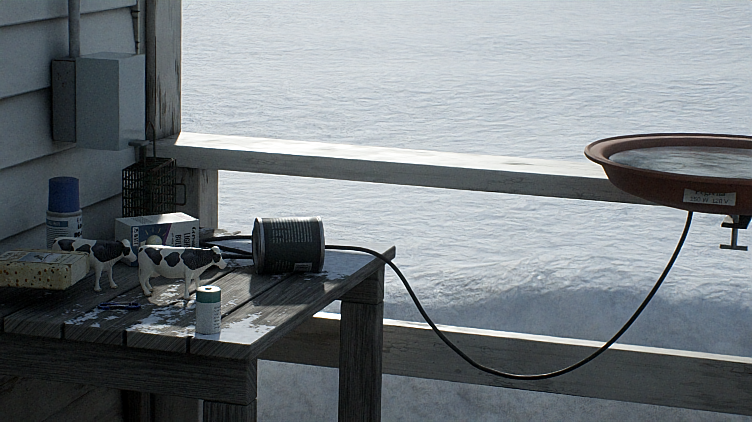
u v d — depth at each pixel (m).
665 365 2.794
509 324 3.262
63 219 2.535
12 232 2.561
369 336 2.829
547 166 2.813
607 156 2.559
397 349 2.930
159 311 2.399
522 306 3.287
